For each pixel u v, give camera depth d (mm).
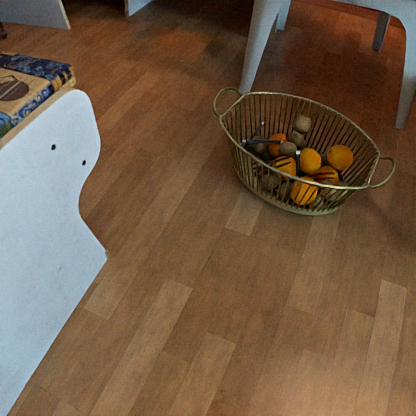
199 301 780
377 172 1022
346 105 1224
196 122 1153
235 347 716
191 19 1645
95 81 1311
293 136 979
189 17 1660
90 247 753
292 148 953
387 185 990
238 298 784
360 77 1345
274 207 941
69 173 609
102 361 695
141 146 1084
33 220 556
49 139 534
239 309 768
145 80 1308
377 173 1019
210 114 1179
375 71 1381
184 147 1080
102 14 1708
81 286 765
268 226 903
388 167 1035
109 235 886
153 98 1236
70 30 1603
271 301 779
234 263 839
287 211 933
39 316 645
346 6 1735
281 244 870
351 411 627
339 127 1146
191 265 836
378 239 876
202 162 1041
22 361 627
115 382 669
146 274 820
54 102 518
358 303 771
